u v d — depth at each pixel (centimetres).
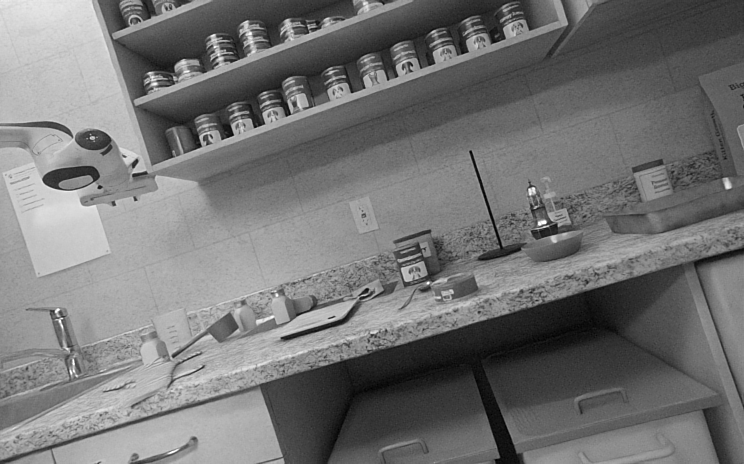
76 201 147.0
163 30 121.1
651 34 126.1
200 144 133.5
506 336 133.4
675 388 83.6
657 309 86.6
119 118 144.6
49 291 149.4
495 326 133.7
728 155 112.3
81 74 145.5
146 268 145.3
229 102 135.9
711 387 76.4
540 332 132.3
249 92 133.2
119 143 144.9
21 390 149.3
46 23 146.2
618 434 75.9
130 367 131.0
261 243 140.7
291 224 139.5
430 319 72.0
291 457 82.1
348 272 135.9
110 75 144.4
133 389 84.1
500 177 132.0
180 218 143.4
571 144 129.5
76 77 145.7
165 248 144.4
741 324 69.1
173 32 123.4
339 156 137.1
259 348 90.8
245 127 120.3
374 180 136.2
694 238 67.3
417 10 114.9
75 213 147.2
